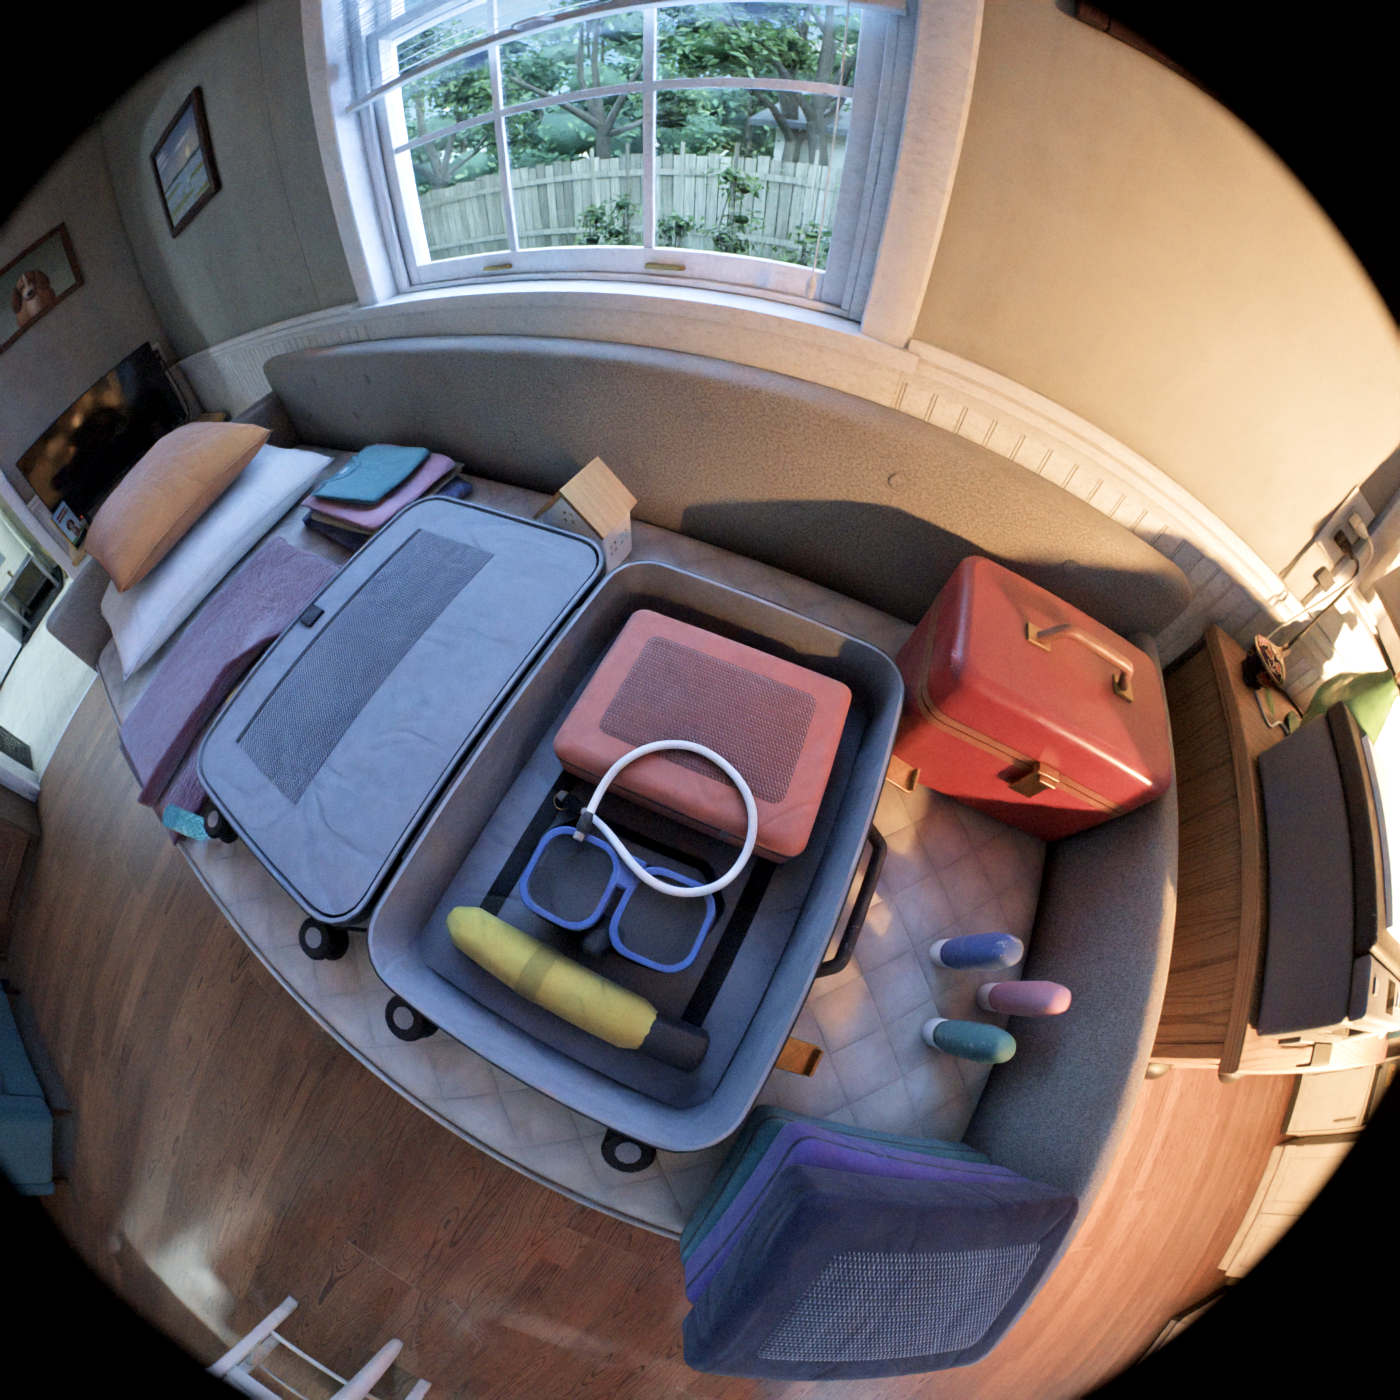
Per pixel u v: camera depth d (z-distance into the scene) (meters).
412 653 0.451
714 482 0.613
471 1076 0.338
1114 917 0.305
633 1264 0.493
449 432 0.740
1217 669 0.354
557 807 0.452
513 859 0.427
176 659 0.525
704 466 0.597
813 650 0.505
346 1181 0.521
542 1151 0.303
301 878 0.330
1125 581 0.391
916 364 0.400
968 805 0.472
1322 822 0.139
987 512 0.446
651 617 0.486
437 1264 0.436
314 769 0.382
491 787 0.439
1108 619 0.442
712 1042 0.346
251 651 0.498
